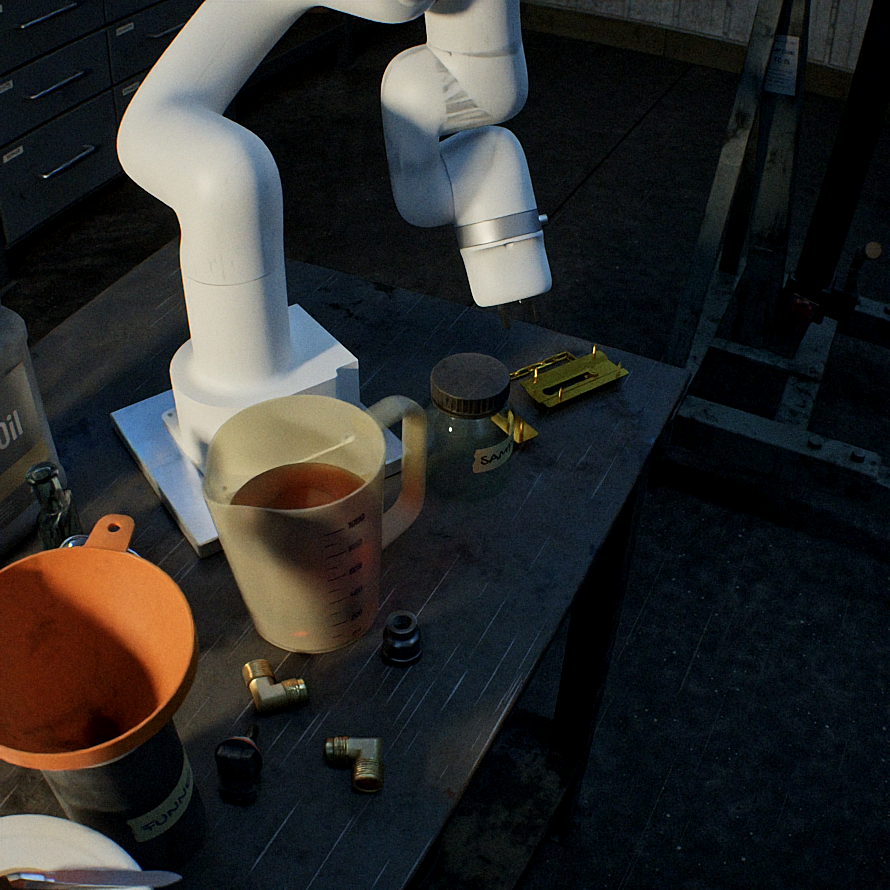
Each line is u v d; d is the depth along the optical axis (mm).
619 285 2754
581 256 2868
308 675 709
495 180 891
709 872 1454
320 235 2928
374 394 957
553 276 2778
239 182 693
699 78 4108
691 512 2082
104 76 2747
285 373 820
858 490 1899
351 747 643
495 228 899
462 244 923
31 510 791
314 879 584
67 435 901
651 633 1835
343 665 717
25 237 2712
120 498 840
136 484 854
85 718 542
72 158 2751
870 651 1795
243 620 745
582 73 4067
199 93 770
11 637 523
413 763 655
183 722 671
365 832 613
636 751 1637
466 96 820
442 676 712
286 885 579
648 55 4309
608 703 1714
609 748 1642
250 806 623
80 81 2663
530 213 910
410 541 814
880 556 1987
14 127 2492
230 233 714
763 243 2016
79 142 2754
